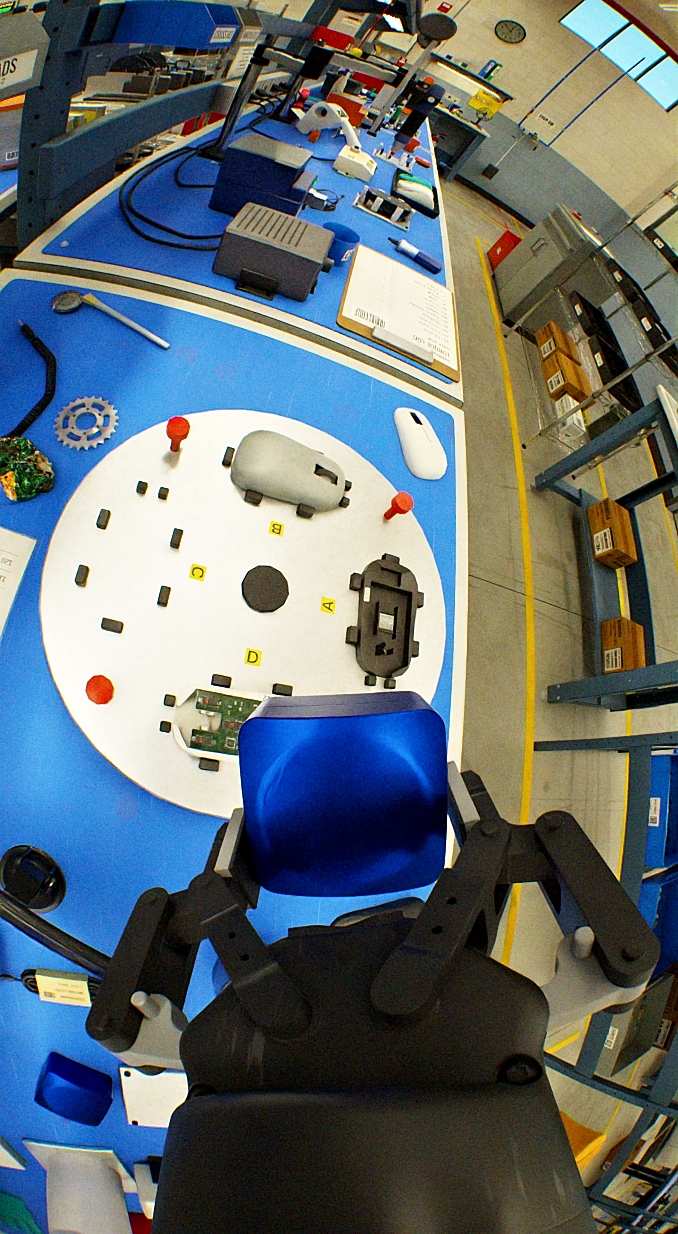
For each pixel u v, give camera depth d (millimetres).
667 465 3058
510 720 1648
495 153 3256
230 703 335
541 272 2200
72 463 359
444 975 68
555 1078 1250
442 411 611
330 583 416
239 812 150
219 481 392
